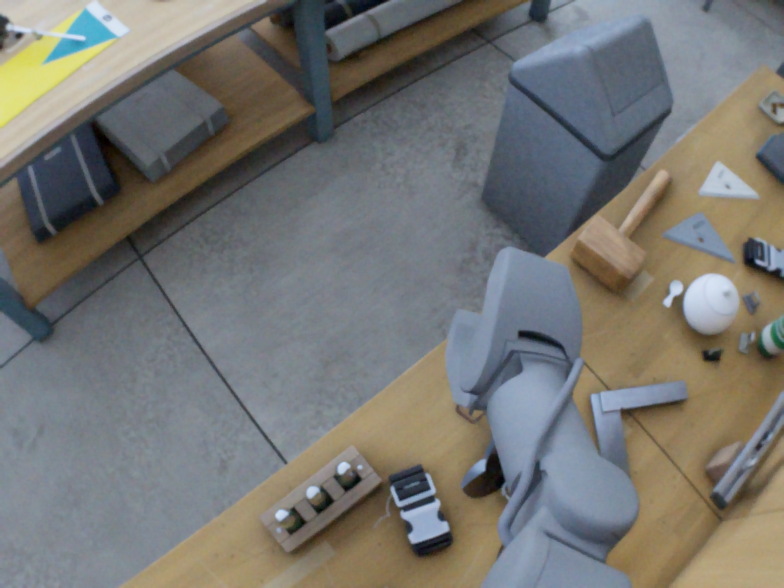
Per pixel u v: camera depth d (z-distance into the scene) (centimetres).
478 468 80.5
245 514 83.0
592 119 135.9
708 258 101.4
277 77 204.2
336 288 193.3
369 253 198.6
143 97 189.1
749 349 93.8
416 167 213.4
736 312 87.5
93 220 179.4
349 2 207.7
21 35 137.4
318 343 185.6
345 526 82.6
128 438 171.8
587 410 89.8
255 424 175.5
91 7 141.7
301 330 187.3
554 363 43.2
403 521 83.0
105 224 178.6
